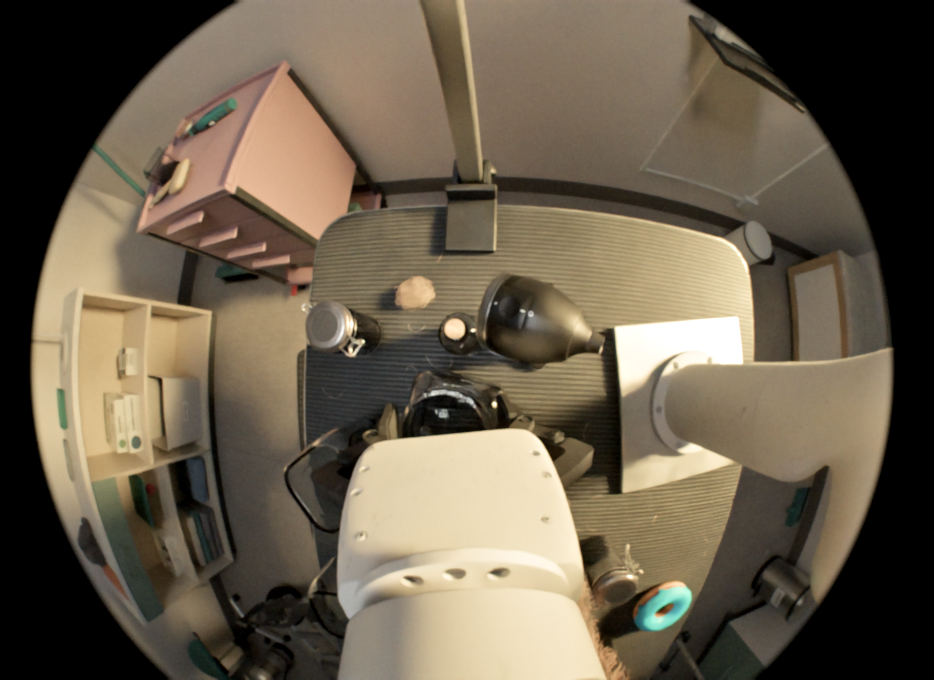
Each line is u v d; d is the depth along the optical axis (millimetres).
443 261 344
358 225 356
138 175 605
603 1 247
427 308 347
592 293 326
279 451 1283
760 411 149
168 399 1007
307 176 644
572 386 330
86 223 521
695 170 740
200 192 418
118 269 799
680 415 265
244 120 409
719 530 303
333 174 765
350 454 175
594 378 327
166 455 988
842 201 399
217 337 1329
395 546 89
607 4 252
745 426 164
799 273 864
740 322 302
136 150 468
